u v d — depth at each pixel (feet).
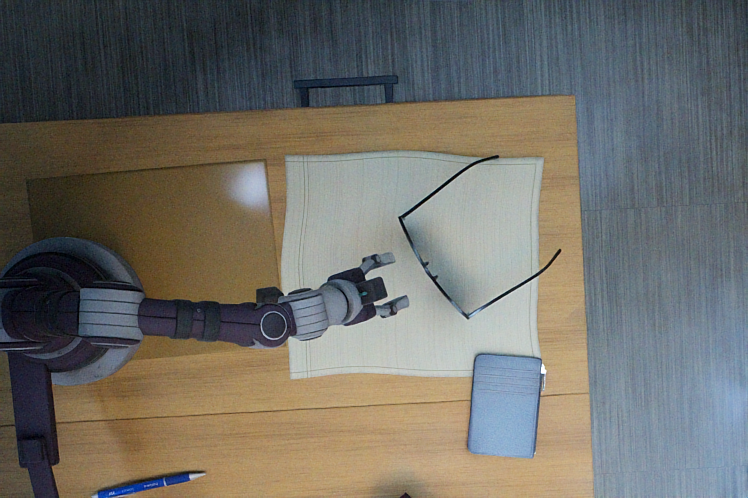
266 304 5.171
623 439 9.444
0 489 6.412
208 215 6.307
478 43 9.136
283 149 6.286
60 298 5.124
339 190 6.310
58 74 9.079
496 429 6.428
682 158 9.255
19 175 6.264
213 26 9.076
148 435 6.406
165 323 5.049
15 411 5.967
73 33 9.055
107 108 9.111
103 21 9.052
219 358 6.378
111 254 6.166
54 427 6.023
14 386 5.955
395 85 9.150
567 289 6.391
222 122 6.266
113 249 6.311
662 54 9.179
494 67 9.156
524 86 9.175
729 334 9.389
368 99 9.154
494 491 6.481
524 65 9.160
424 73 9.147
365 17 9.098
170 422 6.402
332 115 6.276
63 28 9.049
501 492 6.482
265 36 9.092
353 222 6.322
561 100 6.299
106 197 6.285
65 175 6.270
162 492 6.436
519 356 6.414
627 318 9.357
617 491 9.481
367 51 9.121
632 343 9.376
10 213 6.281
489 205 6.336
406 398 6.422
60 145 6.256
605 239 9.297
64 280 5.832
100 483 6.423
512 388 6.412
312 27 9.095
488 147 6.312
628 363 9.390
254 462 6.433
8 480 6.409
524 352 6.413
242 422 6.412
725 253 9.330
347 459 6.445
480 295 6.375
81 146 6.259
